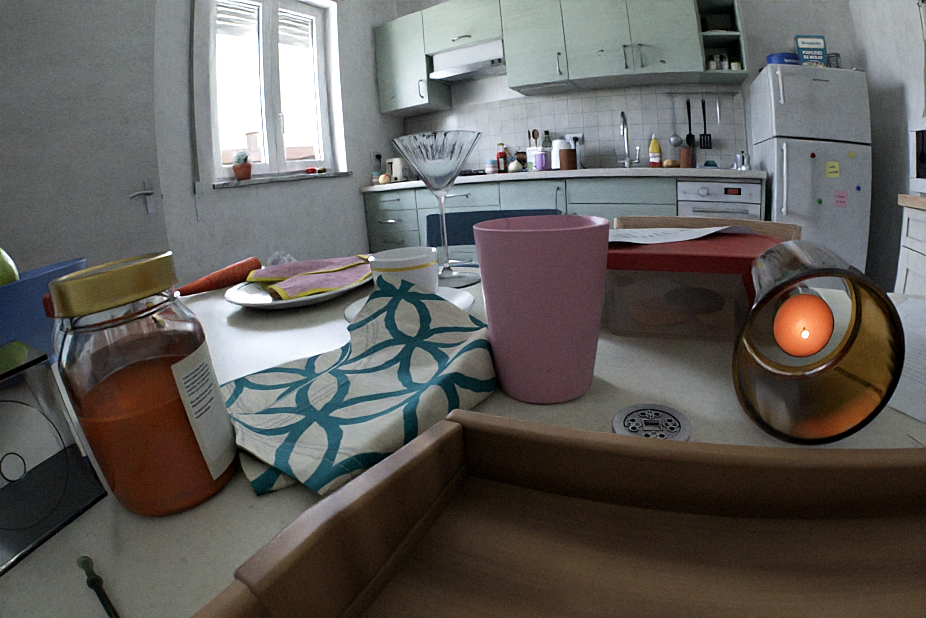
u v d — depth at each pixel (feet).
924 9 2.282
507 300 0.656
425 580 0.339
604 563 0.337
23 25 2.366
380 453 0.539
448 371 0.689
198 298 1.743
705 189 5.753
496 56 7.798
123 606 0.266
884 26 3.499
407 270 1.077
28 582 0.235
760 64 5.978
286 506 0.475
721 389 0.661
